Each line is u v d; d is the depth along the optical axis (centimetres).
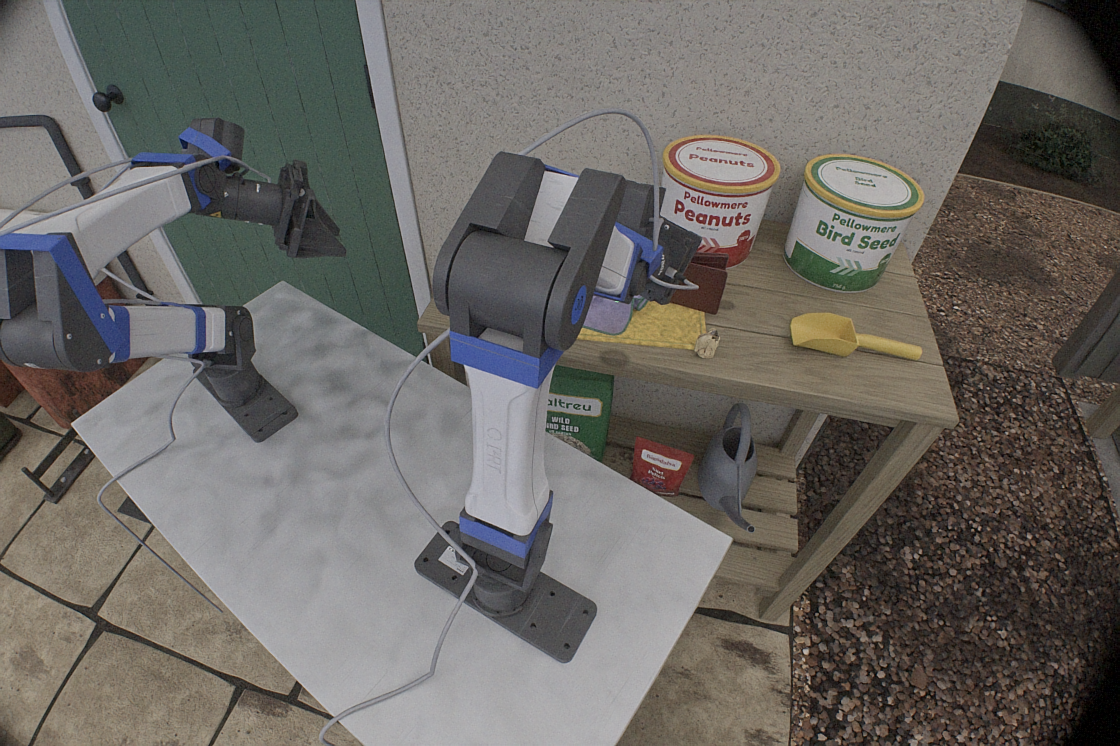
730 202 89.7
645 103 103.0
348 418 77.7
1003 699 121.9
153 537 157.9
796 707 125.9
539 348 35.3
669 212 97.3
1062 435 176.2
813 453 175.1
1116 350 178.1
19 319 45.1
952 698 123.6
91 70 127.8
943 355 204.1
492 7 97.3
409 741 50.8
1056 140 301.4
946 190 97.9
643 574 61.9
